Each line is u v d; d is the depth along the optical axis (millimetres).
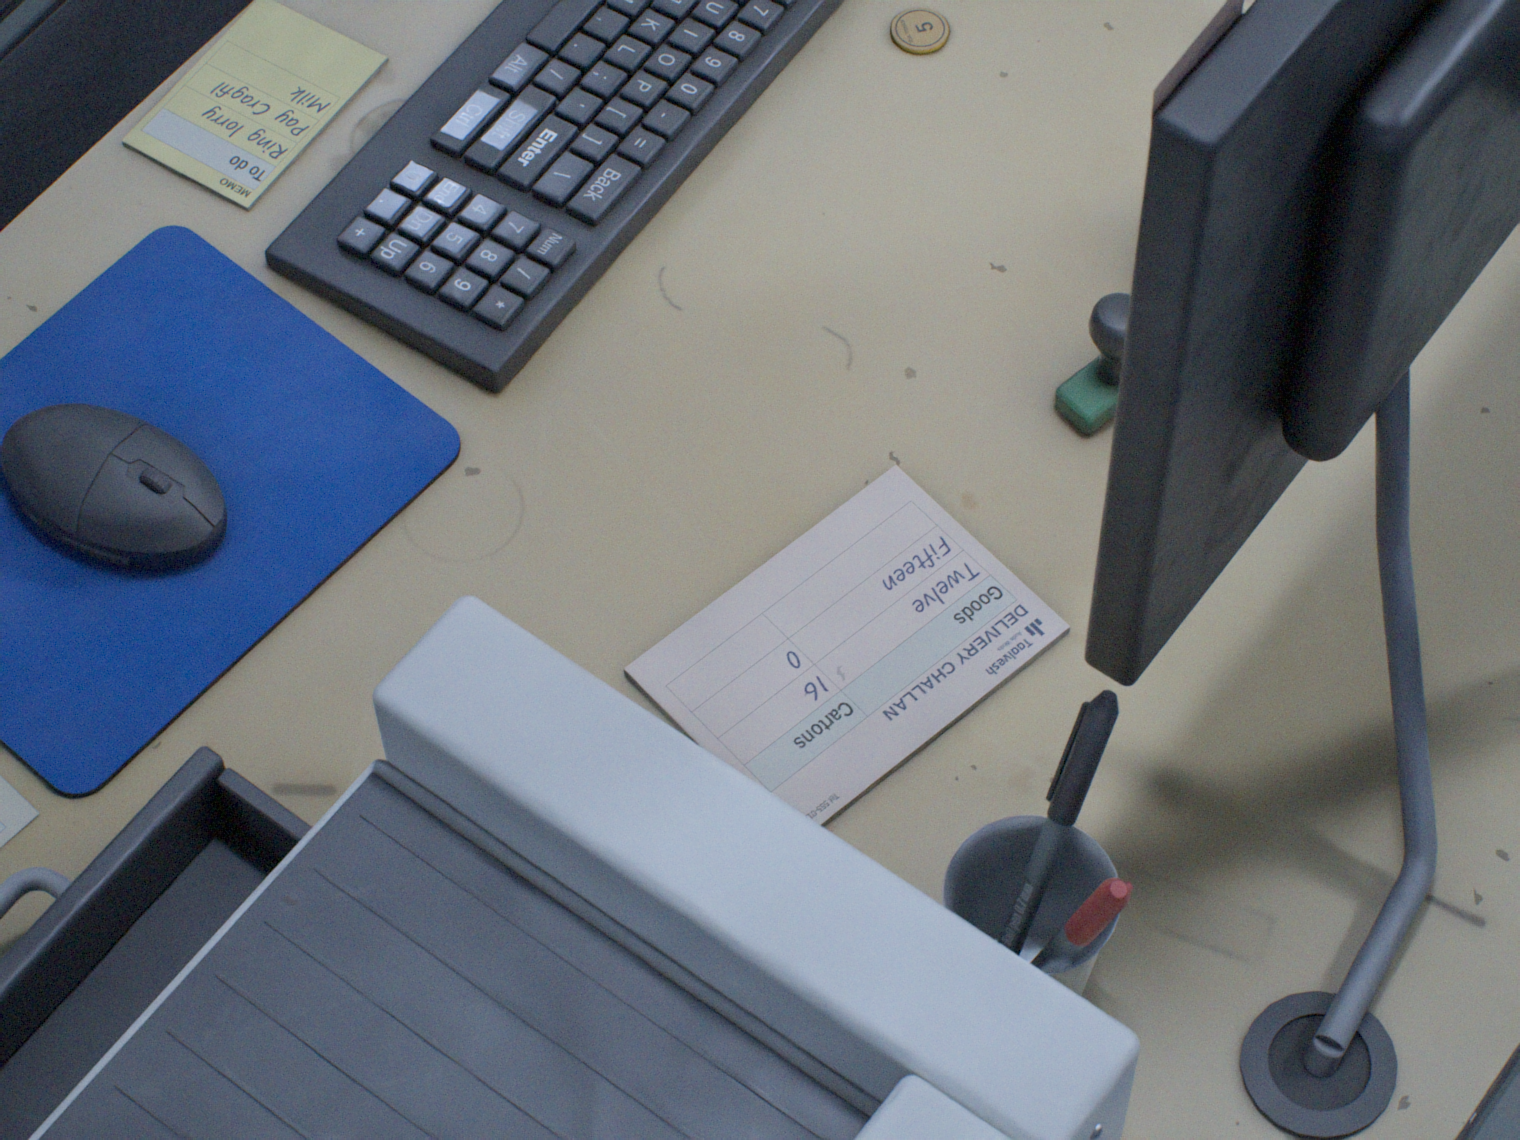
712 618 1288
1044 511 1319
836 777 1248
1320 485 1325
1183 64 909
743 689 1270
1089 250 1393
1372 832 1237
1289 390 1099
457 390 1357
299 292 1386
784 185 1415
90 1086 1025
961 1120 974
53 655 1283
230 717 1271
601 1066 1028
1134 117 1435
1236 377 1043
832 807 1241
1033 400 1350
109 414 1310
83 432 1300
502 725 1052
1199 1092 1179
